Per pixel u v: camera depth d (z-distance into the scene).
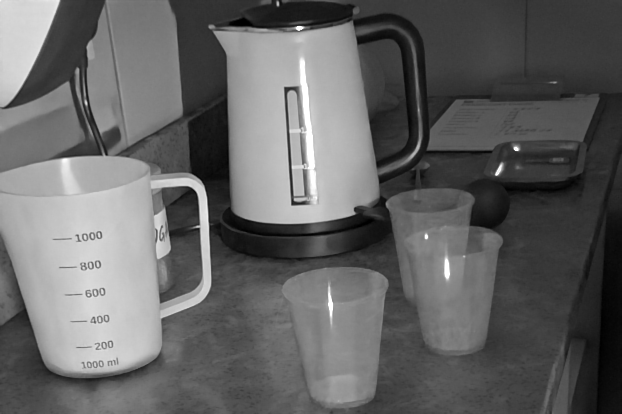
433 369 0.888
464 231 1.190
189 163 1.385
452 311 0.993
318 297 1.044
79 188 1.016
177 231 1.232
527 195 1.290
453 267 1.094
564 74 1.756
